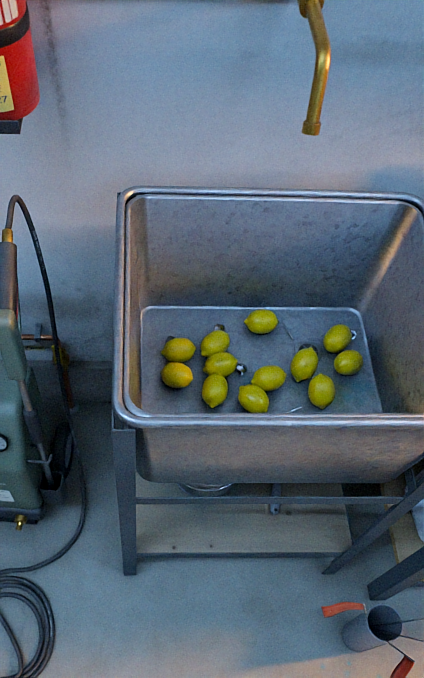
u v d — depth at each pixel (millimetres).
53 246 1295
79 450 1769
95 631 1520
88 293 1432
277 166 1121
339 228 1129
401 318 1125
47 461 1347
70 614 1538
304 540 1457
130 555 1418
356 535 1671
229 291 1267
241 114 1024
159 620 1539
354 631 1441
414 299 1077
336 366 1199
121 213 1026
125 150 1085
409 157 1104
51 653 1491
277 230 1131
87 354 1657
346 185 1162
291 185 1161
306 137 1066
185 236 1139
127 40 908
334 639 1532
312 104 750
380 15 887
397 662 1509
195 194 1070
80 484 1716
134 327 1049
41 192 1166
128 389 864
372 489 1742
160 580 1589
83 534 1643
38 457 1467
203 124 1041
